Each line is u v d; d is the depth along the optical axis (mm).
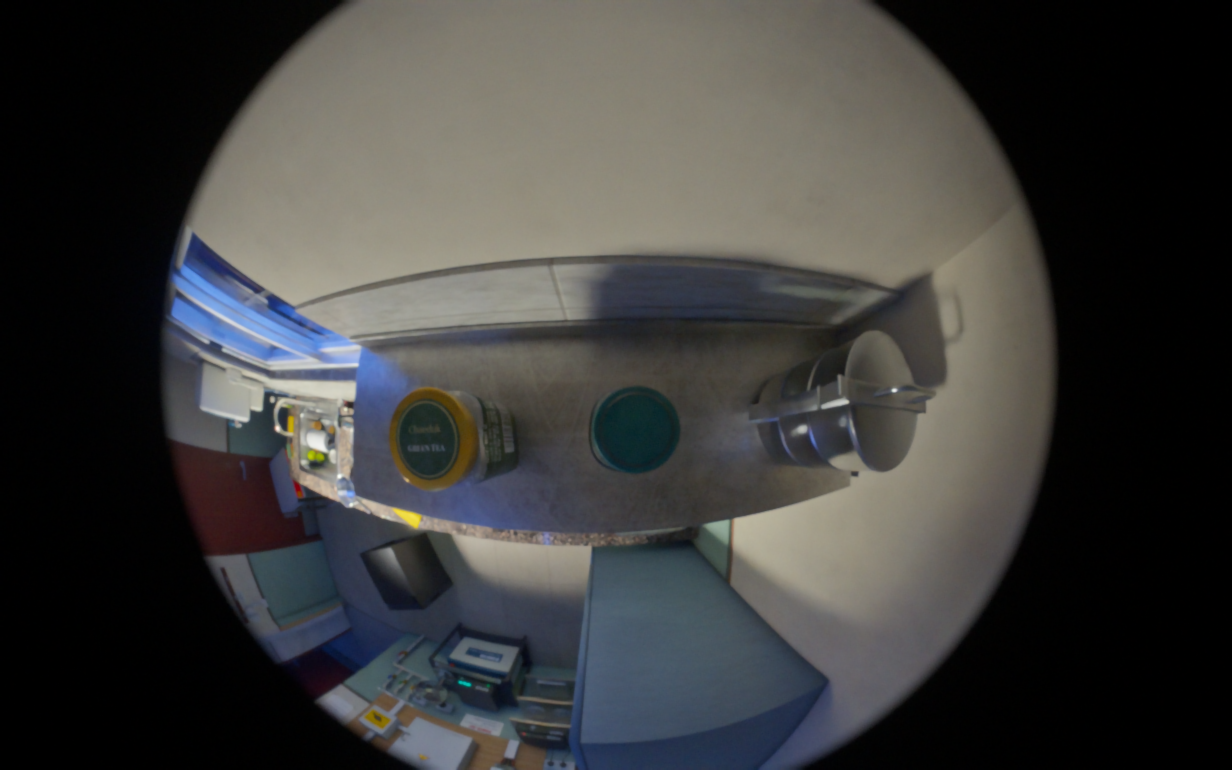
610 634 493
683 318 325
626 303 286
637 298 275
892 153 75
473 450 196
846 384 157
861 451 157
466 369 336
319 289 196
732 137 107
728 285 248
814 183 124
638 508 302
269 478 1131
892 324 255
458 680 852
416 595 1205
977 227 71
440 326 316
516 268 215
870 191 113
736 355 348
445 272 214
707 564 864
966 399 128
